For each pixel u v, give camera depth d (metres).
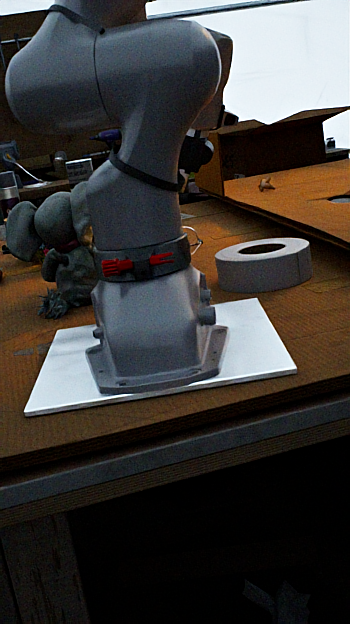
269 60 5.011
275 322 0.981
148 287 0.832
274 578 1.541
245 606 1.471
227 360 0.841
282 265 1.128
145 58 0.779
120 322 0.812
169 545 1.717
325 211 1.449
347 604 1.447
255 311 1.012
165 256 0.832
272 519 1.774
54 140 4.406
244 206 1.755
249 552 1.592
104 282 0.867
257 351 0.854
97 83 0.798
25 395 0.863
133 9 0.876
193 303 0.835
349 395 0.773
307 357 0.836
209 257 1.453
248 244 1.251
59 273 1.240
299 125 2.377
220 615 1.457
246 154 2.376
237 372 0.800
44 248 1.555
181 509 1.867
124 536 1.805
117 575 1.588
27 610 0.968
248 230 1.668
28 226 1.230
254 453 0.753
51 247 1.551
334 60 5.122
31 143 4.377
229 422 0.756
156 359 0.800
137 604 1.548
